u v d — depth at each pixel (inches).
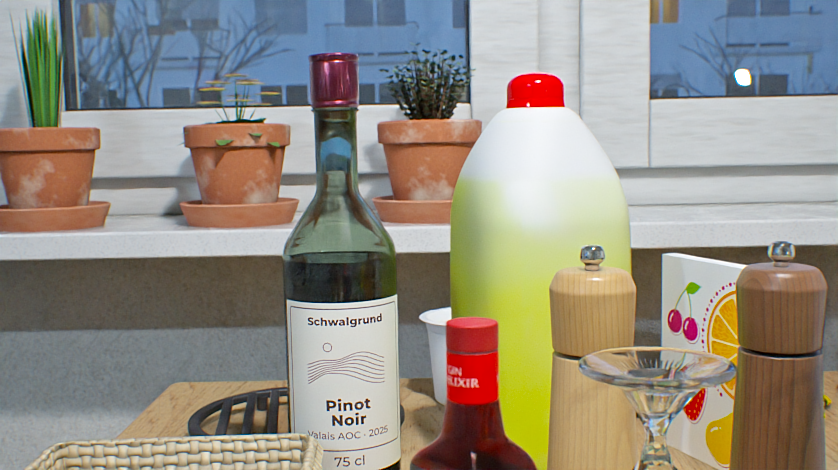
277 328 44.10
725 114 42.86
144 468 22.51
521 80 25.66
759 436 20.60
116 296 44.01
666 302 29.36
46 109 38.67
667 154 43.08
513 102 25.84
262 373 44.34
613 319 20.20
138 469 22.50
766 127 42.91
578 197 24.41
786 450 20.37
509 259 24.16
